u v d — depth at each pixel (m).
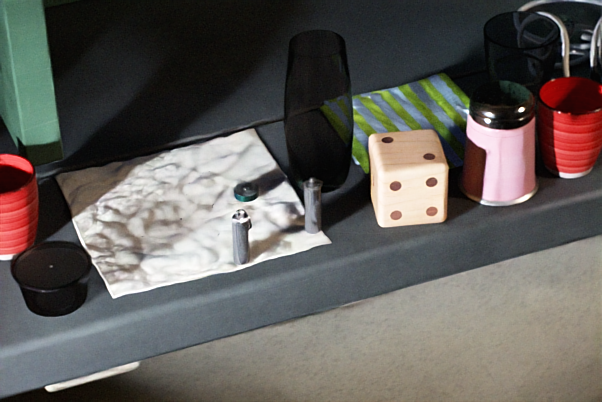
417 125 1.813
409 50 1.947
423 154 1.652
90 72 1.933
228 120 1.843
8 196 1.600
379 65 1.923
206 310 1.610
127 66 1.940
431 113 1.832
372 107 1.845
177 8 2.044
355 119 1.827
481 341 2.186
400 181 1.641
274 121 1.845
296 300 1.645
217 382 2.057
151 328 1.597
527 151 1.679
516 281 2.148
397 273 1.674
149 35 1.995
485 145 1.670
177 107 1.867
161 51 1.965
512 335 2.202
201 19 2.021
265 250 1.652
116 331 1.584
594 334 2.259
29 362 1.566
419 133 1.682
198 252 1.649
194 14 2.031
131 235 1.681
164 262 1.643
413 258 1.671
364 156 1.770
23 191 1.608
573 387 2.304
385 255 1.655
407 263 1.671
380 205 1.658
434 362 2.176
